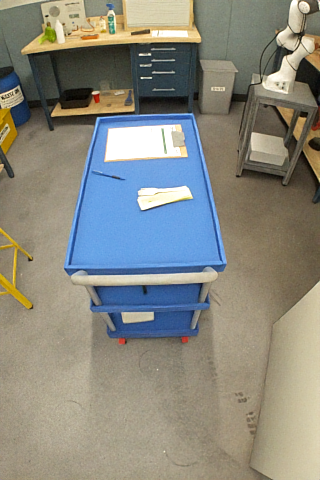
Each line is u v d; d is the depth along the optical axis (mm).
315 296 966
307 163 2301
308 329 939
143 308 945
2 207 2041
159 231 806
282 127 2677
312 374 781
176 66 2199
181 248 767
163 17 2058
